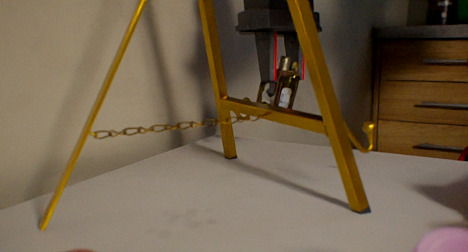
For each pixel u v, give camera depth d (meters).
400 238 0.411
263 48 0.631
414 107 1.790
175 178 0.581
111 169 0.663
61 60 0.577
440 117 1.755
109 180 0.577
